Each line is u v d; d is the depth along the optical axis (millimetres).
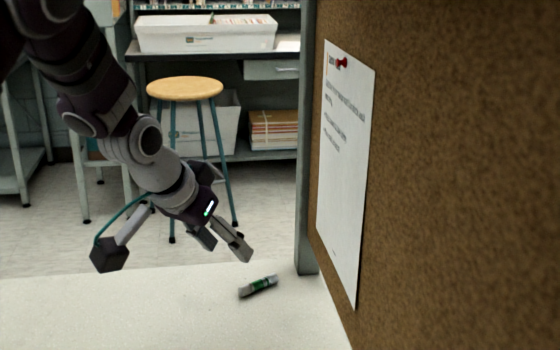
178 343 566
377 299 399
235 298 637
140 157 415
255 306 623
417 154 313
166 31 2338
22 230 2404
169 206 470
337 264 507
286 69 2437
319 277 677
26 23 248
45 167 3052
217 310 616
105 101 369
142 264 2166
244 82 3077
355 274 446
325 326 593
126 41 2901
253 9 2925
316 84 563
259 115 2987
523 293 216
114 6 2223
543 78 197
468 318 262
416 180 316
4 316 603
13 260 2184
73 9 267
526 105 207
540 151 200
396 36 336
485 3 233
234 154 2896
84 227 2434
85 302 627
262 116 2972
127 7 2832
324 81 523
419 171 311
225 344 565
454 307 276
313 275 681
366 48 395
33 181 2878
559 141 190
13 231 2395
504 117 223
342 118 466
